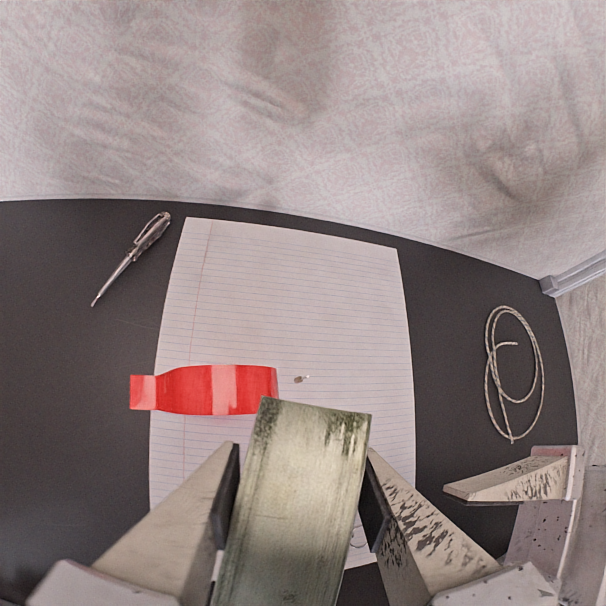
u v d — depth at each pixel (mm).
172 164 252
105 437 197
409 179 277
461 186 275
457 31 113
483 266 428
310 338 291
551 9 69
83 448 184
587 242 328
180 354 249
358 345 303
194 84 167
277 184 295
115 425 205
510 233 348
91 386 210
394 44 135
